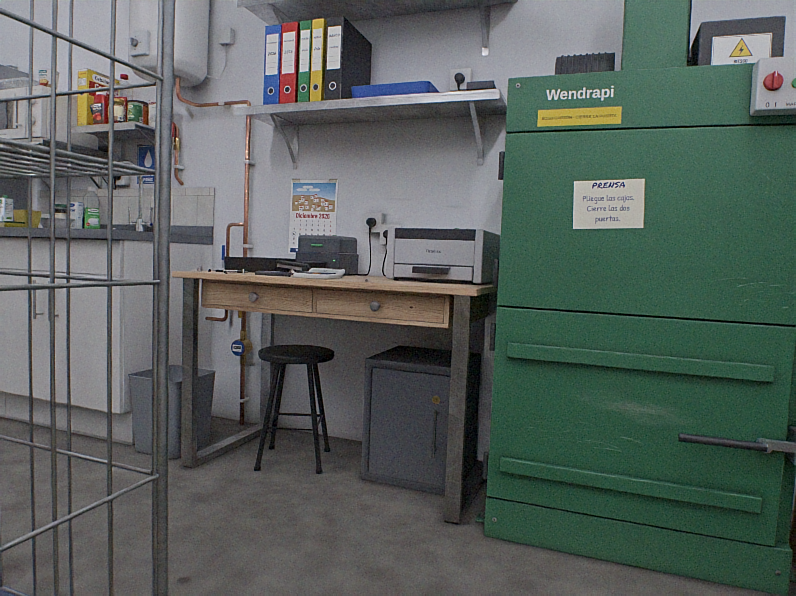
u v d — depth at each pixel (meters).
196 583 1.344
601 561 1.521
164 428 0.853
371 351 2.415
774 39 1.500
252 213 2.594
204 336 2.666
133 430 2.276
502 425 1.602
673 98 1.408
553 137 1.512
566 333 1.526
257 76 2.549
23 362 2.390
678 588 1.399
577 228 1.501
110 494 0.770
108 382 0.758
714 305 1.395
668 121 1.415
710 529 1.422
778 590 1.376
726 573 1.417
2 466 1.987
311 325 2.513
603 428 1.504
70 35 0.884
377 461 2.004
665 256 1.429
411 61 2.286
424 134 2.282
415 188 2.308
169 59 0.814
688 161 1.399
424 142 2.284
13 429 2.393
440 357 2.079
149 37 2.328
